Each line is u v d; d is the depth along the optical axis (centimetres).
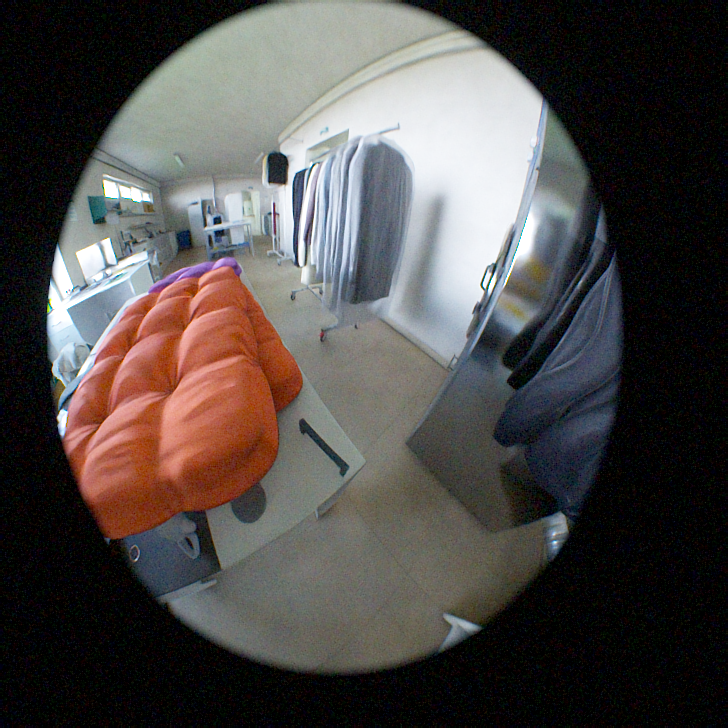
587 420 9.8
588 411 10.1
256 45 56.3
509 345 38.8
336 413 110.5
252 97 136.0
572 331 17.6
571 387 13.6
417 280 157.8
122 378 12.1
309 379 130.3
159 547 8.2
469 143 73.8
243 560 41.5
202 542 11.4
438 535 53.5
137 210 208.2
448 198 106.5
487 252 95.8
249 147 320.6
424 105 83.0
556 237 19.9
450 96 64.0
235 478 11.0
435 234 127.7
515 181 60.2
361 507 67.9
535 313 30.0
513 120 41.0
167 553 8.2
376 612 30.4
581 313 15.2
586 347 12.1
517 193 62.4
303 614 29.2
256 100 144.9
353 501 70.1
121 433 7.6
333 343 166.9
